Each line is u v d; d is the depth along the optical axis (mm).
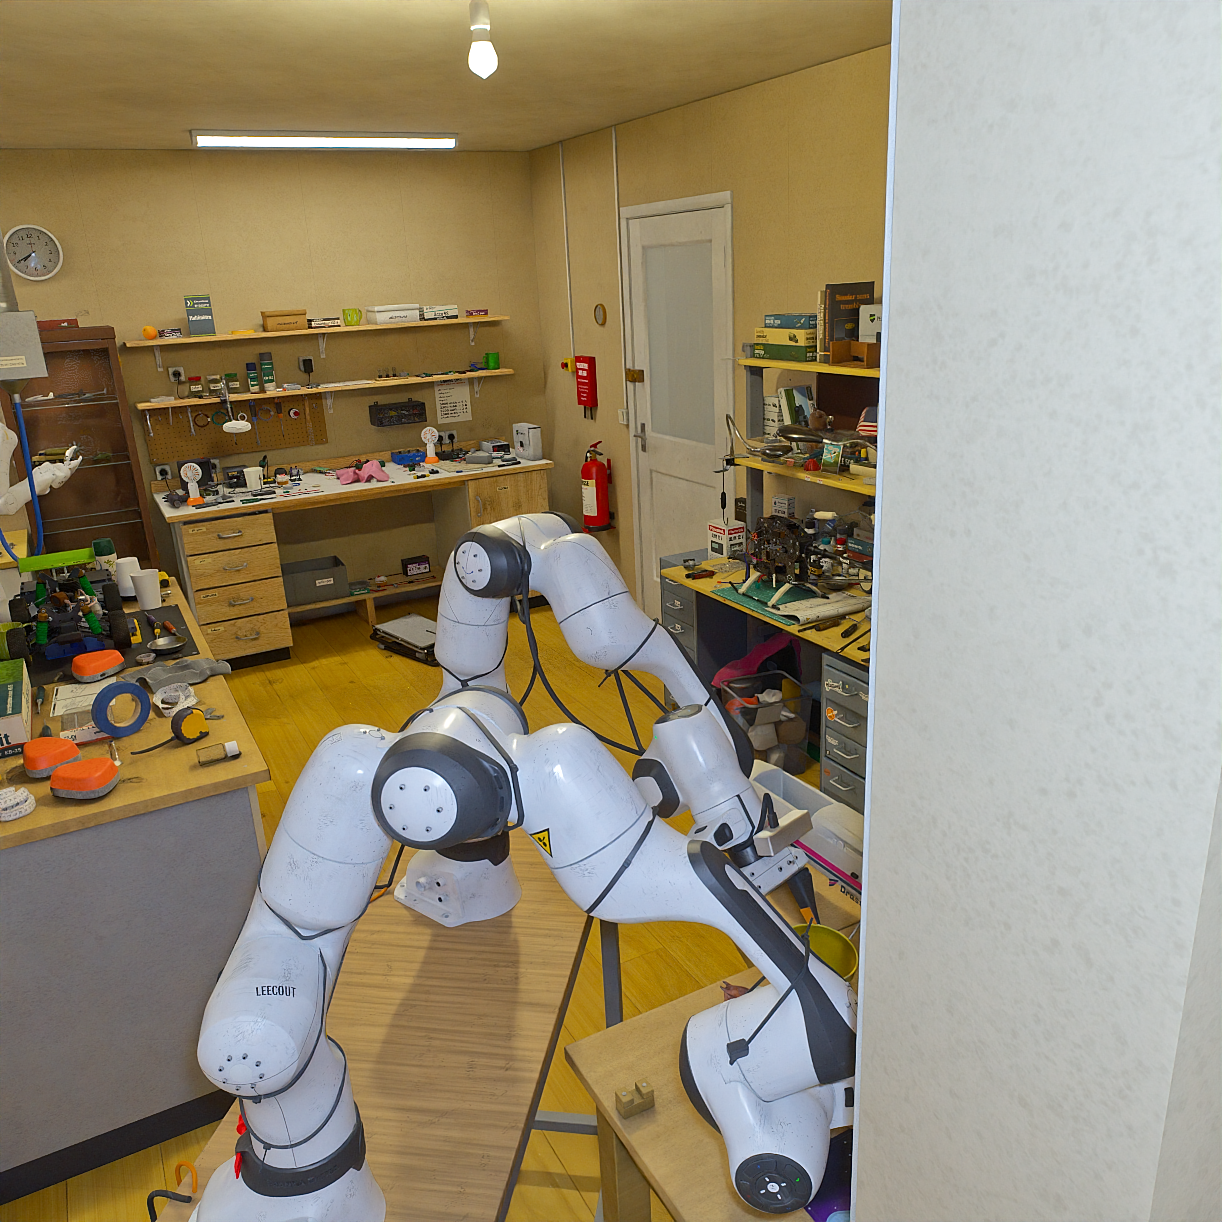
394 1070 1386
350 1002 1521
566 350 5891
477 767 878
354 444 5791
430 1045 1427
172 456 5324
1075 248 423
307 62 3183
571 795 903
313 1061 1013
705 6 2744
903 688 569
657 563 5445
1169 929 447
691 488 4995
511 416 6198
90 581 3351
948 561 520
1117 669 445
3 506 4008
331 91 3687
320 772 949
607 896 914
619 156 4973
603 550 1424
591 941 2957
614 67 3514
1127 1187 496
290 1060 955
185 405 5290
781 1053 923
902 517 543
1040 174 431
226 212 5178
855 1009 935
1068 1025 510
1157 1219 492
